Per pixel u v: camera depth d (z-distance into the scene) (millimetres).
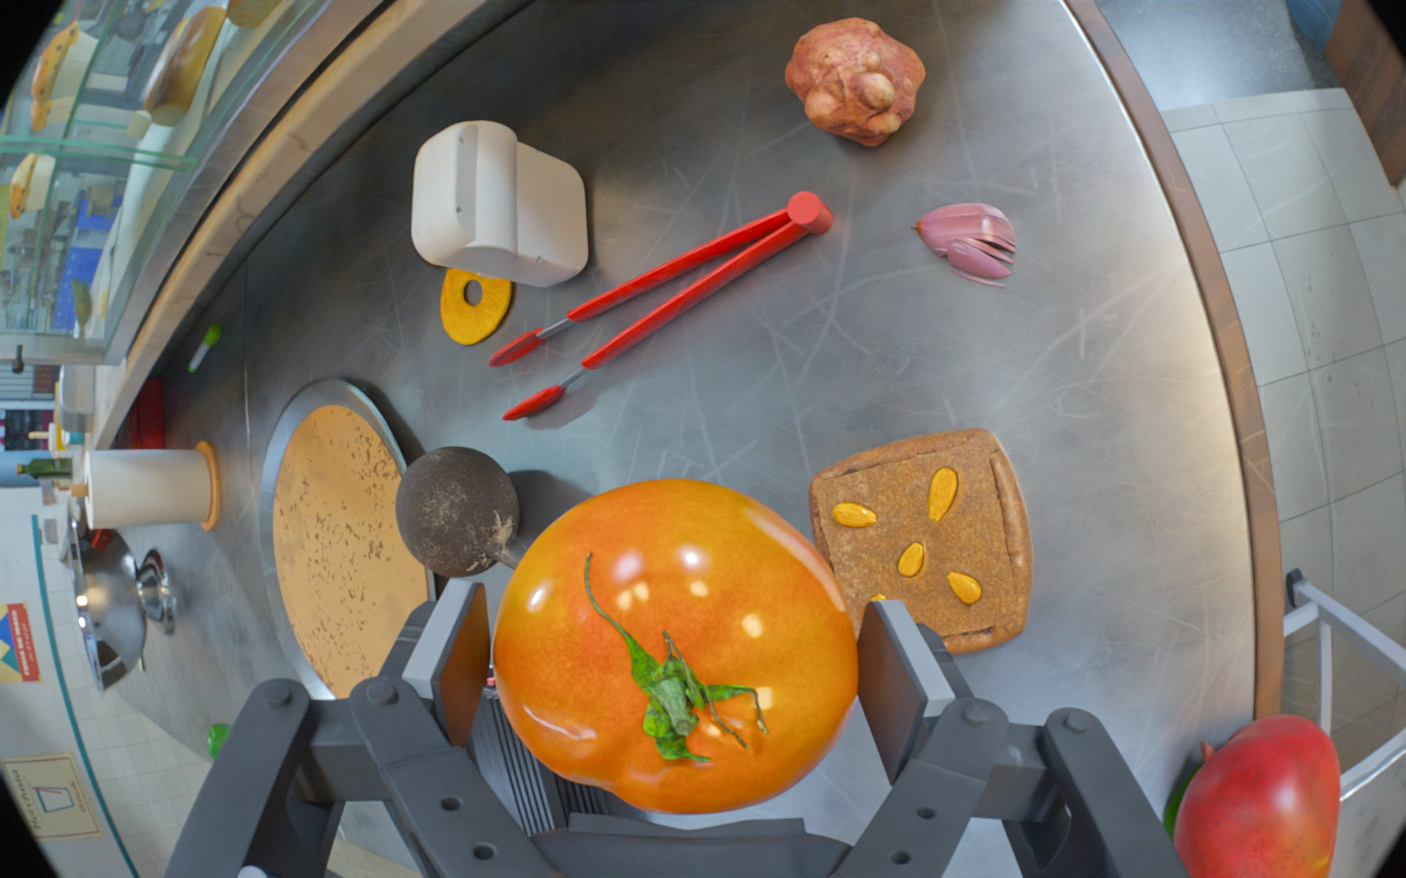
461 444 488
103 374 674
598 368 422
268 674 689
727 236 366
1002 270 315
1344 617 577
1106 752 89
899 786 80
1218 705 257
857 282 354
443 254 341
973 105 320
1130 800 77
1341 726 743
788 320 372
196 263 426
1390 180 650
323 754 85
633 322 418
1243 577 256
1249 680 248
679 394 403
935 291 335
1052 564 308
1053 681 305
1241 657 253
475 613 128
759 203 379
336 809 89
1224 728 253
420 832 64
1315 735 179
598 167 432
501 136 352
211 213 396
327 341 586
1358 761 691
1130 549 288
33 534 1627
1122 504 291
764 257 368
